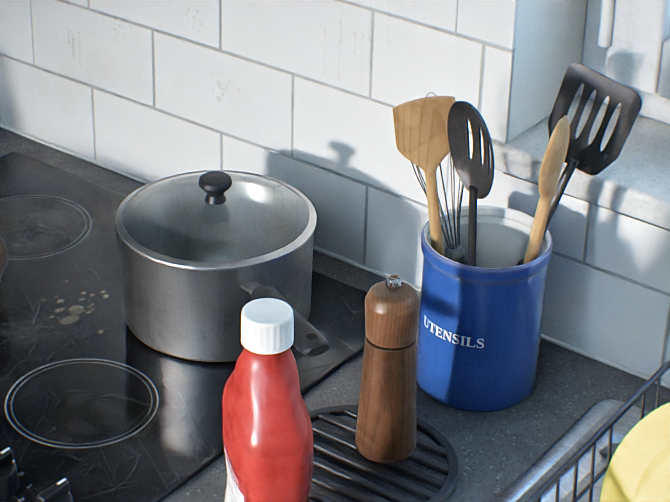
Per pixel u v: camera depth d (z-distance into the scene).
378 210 1.812
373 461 1.556
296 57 1.795
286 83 1.819
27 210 1.940
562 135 1.487
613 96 1.524
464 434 1.595
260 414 1.272
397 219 1.801
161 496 1.496
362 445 1.526
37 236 1.888
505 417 1.619
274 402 1.273
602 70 1.745
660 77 1.680
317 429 1.569
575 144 1.564
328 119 1.803
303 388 1.645
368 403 1.502
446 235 1.641
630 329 1.671
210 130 1.917
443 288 1.574
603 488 1.374
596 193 1.625
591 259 1.666
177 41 1.893
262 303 1.279
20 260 1.842
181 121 1.940
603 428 1.397
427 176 1.555
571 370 1.690
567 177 1.573
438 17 1.661
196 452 1.552
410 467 1.520
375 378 1.486
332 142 1.813
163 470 1.528
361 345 1.712
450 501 1.507
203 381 1.652
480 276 1.545
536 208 1.683
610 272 1.658
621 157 1.657
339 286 1.809
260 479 1.284
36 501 1.446
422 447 1.553
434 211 1.572
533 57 1.667
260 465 1.277
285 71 1.813
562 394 1.654
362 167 1.801
